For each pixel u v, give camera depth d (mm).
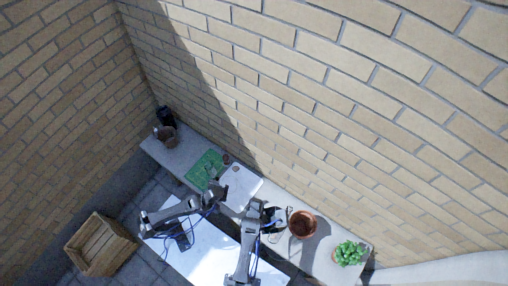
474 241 673
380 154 734
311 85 715
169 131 1597
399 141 642
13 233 1100
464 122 458
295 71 718
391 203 869
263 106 954
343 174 943
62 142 1213
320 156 957
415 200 762
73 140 1279
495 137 418
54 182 1272
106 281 1683
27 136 990
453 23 343
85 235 1607
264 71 800
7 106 830
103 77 1264
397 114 588
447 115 481
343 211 1176
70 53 1008
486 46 326
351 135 758
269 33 666
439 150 564
